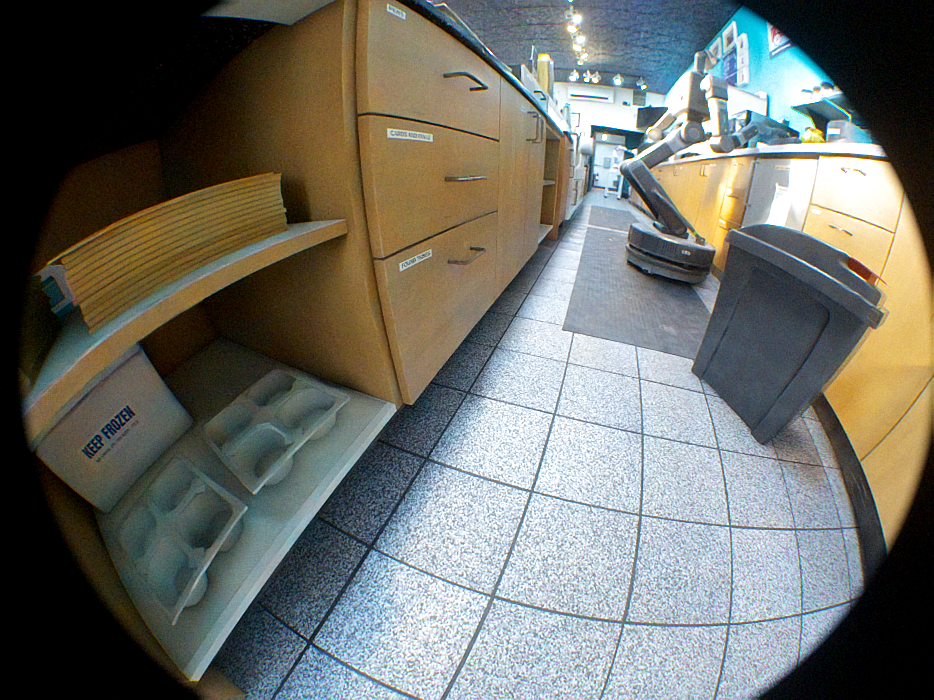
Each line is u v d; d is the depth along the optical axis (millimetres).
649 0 1004
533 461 527
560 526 417
